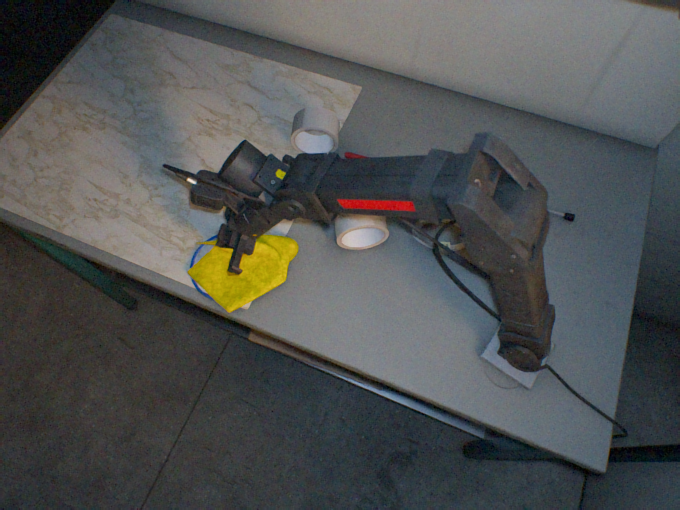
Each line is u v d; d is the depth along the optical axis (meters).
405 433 1.463
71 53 1.094
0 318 1.665
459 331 0.786
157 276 0.846
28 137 0.990
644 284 1.414
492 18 0.827
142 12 1.147
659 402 1.477
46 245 1.176
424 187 0.437
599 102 0.887
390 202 0.482
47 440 1.486
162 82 1.045
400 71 1.019
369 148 0.952
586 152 0.931
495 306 0.803
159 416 1.507
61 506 1.405
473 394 0.743
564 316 0.791
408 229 0.871
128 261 0.860
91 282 1.405
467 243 0.451
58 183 0.938
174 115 1.003
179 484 1.421
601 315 0.790
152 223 0.892
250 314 0.810
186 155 0.957
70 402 1.534
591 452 0.702
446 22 0.871
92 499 1.411
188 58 1.074
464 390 0.746
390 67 1.021
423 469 1.418
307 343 0.786
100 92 1.038
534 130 0.958
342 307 0.810
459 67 0.947
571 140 0.945
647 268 1.339
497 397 0.739
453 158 0.442
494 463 1.419
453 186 0.415
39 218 0.904
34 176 0.947
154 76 1.053
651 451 1.021
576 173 0.911
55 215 0.906
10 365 1.592
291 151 0.953
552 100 0.926
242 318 0.808
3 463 1.461
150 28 1.120
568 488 1.384
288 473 1.425
